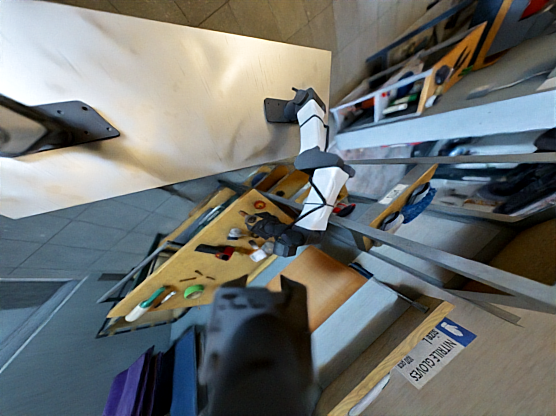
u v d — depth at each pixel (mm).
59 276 1004
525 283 197
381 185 3440
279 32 896
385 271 577
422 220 621
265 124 420
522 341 344
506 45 897
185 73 282
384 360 323
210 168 407
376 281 570
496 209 2222
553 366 309
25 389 566
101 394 651
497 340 361
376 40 1271
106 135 267
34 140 167
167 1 637
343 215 508
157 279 562
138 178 334
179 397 558
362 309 541
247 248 762
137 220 1066
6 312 762
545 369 311
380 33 1255
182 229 1083
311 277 450
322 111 342
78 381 648
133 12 610
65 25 198
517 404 305
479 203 3340
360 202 861
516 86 788
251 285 910
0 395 531
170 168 356
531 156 281
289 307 119
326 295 396
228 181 1278
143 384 563
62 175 272
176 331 1014
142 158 318
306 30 963
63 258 958
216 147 385
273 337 87
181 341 737
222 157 408
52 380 615
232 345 86
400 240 312
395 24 1282
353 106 1473
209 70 297
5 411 512
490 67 991
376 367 323
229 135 385
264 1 790
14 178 246
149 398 546
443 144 4302
